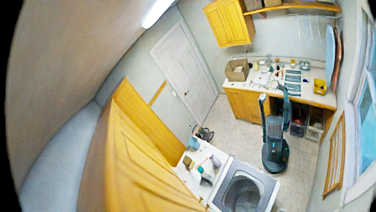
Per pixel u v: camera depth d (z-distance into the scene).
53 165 0.216
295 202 1.146
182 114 2.855
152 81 2.251
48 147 0.225
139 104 1.448
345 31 0.318
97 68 0.660
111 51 0.751
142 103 1.474
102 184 0.164
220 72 3.024
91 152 0.425
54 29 0.078
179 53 2.562
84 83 0.533
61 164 0.276
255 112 2.071
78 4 0.112
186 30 2.566
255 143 2.170
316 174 1.070
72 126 0.554
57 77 0.172
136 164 0.408
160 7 0.847
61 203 0.162
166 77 2.431
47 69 0.105
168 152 1.847
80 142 0.557
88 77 0.555
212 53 2.737
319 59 1.033
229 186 1.288
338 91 0.673
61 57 0.152
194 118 3.113
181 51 2.588
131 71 1.941
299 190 1.195
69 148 0.403
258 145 2.107
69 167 0.326
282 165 1.439
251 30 1.546
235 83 2.086
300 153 1.474
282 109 2.100
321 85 0.962
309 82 1.145
